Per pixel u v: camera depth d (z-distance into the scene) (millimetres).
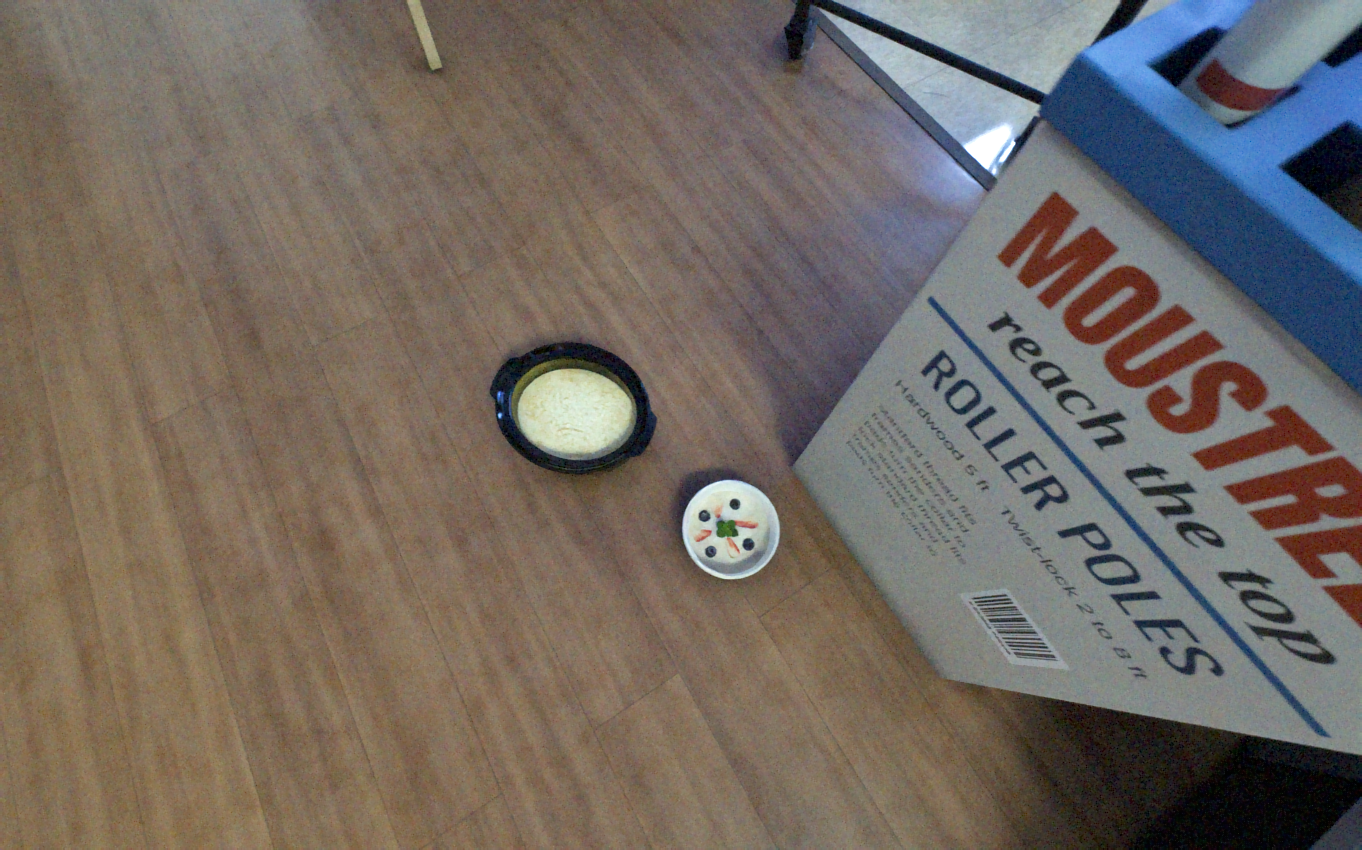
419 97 1099
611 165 1037
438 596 763
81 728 705
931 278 376
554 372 826
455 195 1011
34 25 1172
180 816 672
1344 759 597
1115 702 431
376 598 762
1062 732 704
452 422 854
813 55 1142
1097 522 354
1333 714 281
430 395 870
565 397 809
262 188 1017
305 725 707
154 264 957
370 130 1067
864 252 967
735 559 758
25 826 668
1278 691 302
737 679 726
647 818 671
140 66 1129
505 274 950
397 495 813
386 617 753
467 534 793
